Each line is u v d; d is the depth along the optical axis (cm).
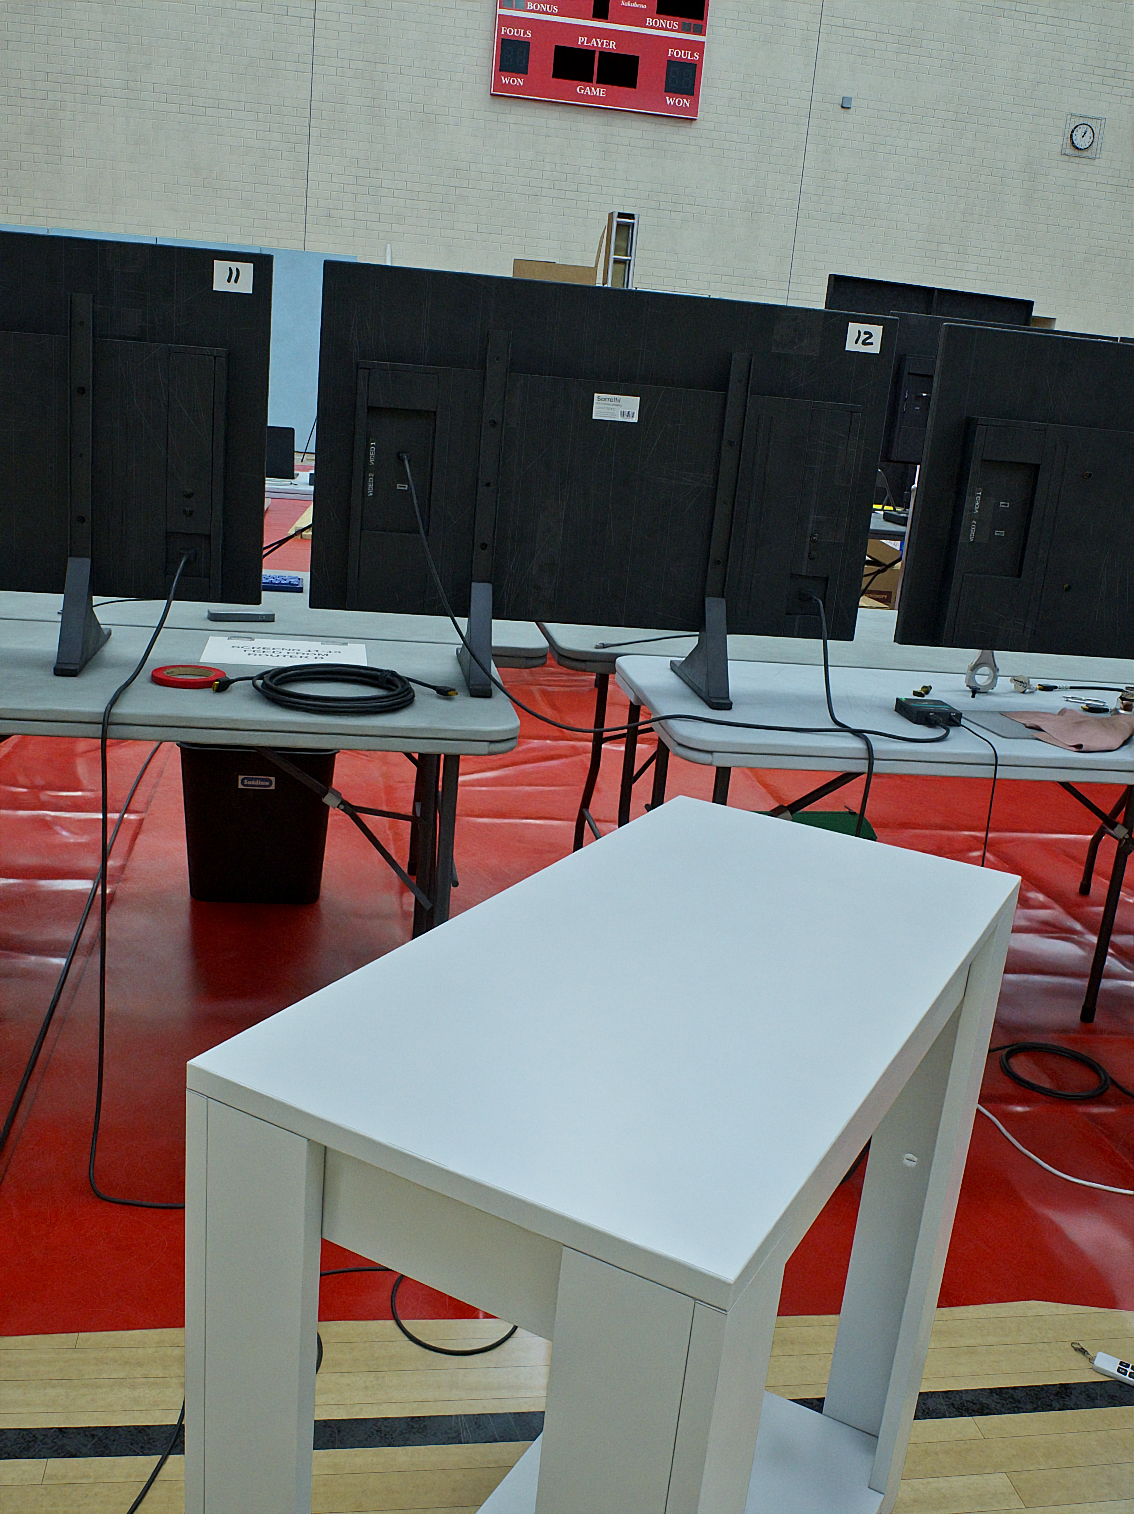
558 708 529.3
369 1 1612.6
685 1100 90.0
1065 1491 164.4
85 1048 247.6
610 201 1720.3
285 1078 88.2
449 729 202.2
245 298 215.6
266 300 216.1
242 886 317.2
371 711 203.8
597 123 1691.6
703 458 228.4
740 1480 83.9
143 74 1596.7
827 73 1716.8
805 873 134.6
